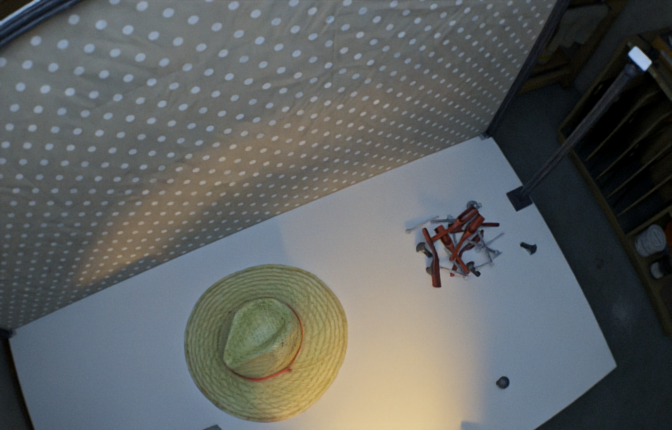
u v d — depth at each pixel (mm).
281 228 1096
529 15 740
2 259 659
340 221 1109
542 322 1030
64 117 481
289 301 996
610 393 1642
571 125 2041
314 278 1049
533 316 1035
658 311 1761
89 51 416
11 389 1434
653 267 1728
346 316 1023
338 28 591
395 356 992
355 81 733
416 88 840
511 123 2145
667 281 1748
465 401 955
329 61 654
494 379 975
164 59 494
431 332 1016
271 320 864
